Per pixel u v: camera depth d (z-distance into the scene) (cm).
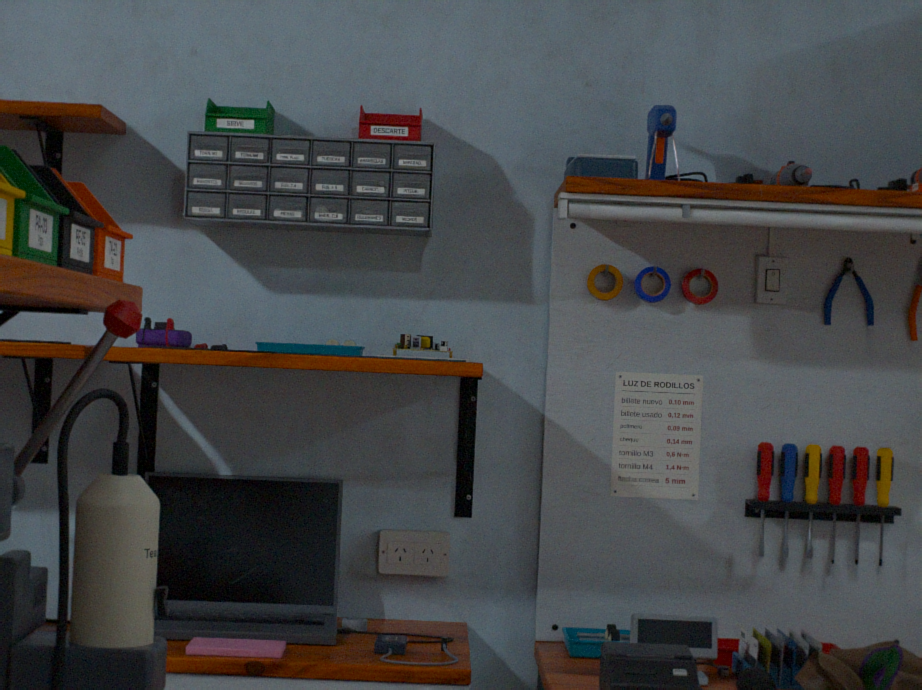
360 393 303.1
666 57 304.3
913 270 302.4
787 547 298.4
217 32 303.5
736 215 275.8
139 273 302.9
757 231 302.2
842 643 301.6
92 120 285.0
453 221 303.6
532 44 304.1
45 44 303.2
